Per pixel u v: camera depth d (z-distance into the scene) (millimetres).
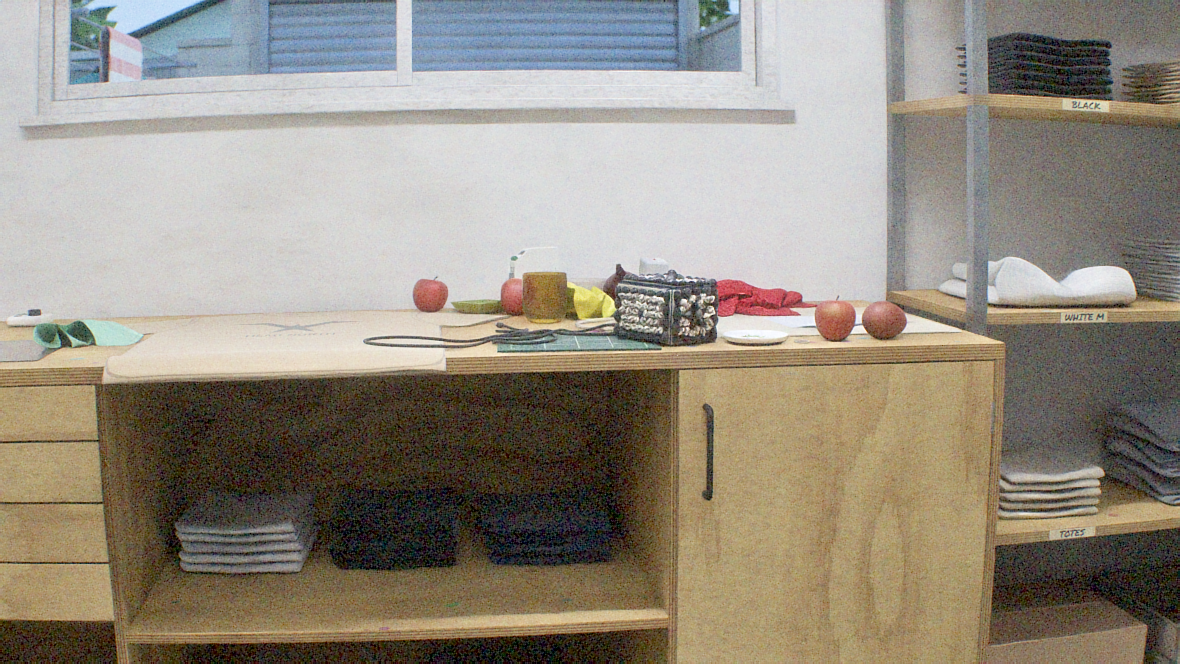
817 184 2630
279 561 2202
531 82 2611
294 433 2520
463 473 2574
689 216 2604
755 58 2671
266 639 1912
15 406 1799
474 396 2557
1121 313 2269
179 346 1983
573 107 2525
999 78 2335
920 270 2683
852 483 1980
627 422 2345
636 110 2564
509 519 2301
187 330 2198
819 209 2637
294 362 1832
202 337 2093
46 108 2441
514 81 2606
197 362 1818
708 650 1985
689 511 1951
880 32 2607
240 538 2191
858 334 2099
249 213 2491
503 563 2256
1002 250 2702
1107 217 2726
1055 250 2719
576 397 2584
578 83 2623
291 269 2516
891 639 2024
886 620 2018
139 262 2473
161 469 2243
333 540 2230
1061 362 2754
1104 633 2408
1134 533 2836
